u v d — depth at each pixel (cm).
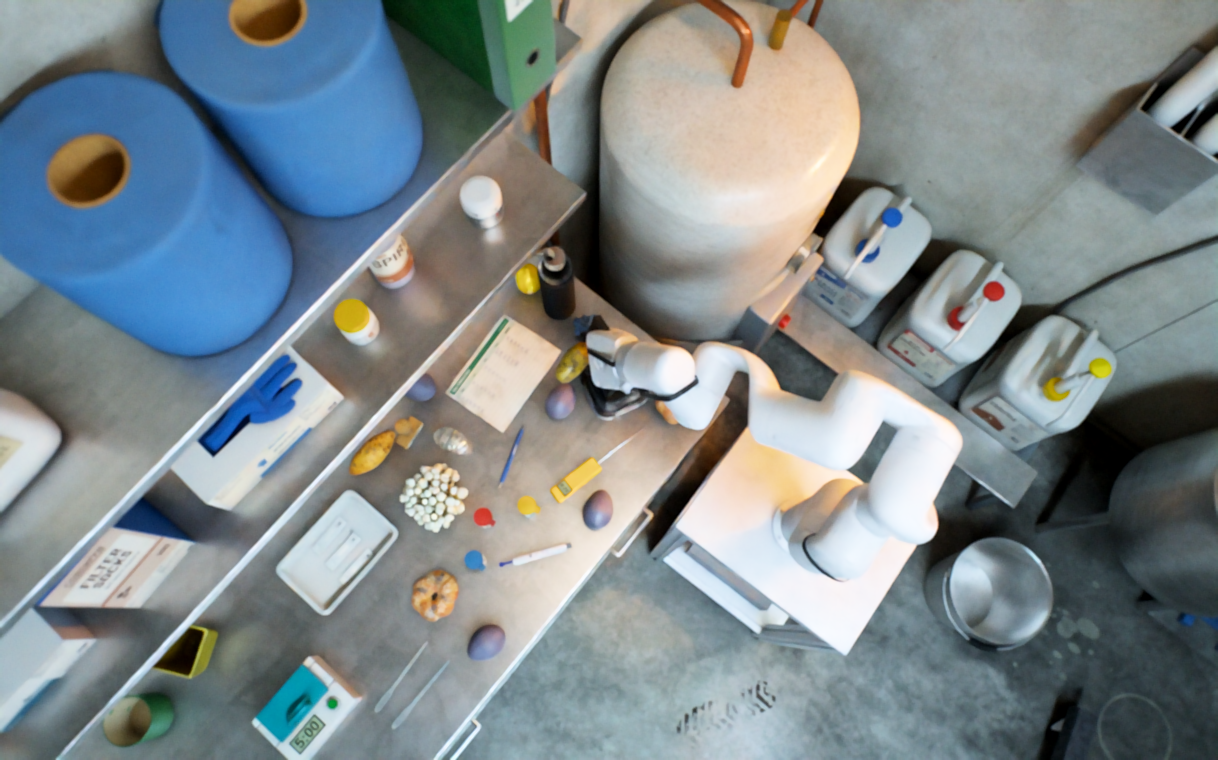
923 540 106.5
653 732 228.8
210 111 67.7
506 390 161.1
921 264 250.9
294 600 149.9
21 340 78.9
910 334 223.4
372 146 74.5
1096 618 239.3
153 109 64.4
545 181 122.6
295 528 153.5
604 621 236.7
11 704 96.8
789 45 142.3
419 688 146.2
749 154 136.2
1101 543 245.3
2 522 74.2
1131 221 184.4
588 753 227.1
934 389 244.4
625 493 156.4
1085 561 243.8
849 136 141.4
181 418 77.1
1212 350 197.8
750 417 114.2
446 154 85.2
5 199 62.1
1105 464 252.0
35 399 77.3
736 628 236.9
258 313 77.2
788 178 136.2
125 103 64.5
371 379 113.8
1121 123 156.8
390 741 143.7
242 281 72.1
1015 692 233.4
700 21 143.5
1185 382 212.5
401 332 115.7
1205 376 206.0
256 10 69.5
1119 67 157.9
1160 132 152.8
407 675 146.8
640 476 157.3
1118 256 195.0
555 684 231.8
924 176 219.4
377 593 150.5
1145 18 147.3
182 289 66.6
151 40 73.2
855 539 120.0
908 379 230.7
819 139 137.7
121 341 79.0
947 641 236.9
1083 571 243.0
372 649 147.9
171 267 63.6
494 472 157.0
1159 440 238.4
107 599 96.8
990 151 196.7
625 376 127.7
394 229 83.1
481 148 86.8
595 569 221.2
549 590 151.3
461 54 84.4
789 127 137.6
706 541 161.4
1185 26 143.7
